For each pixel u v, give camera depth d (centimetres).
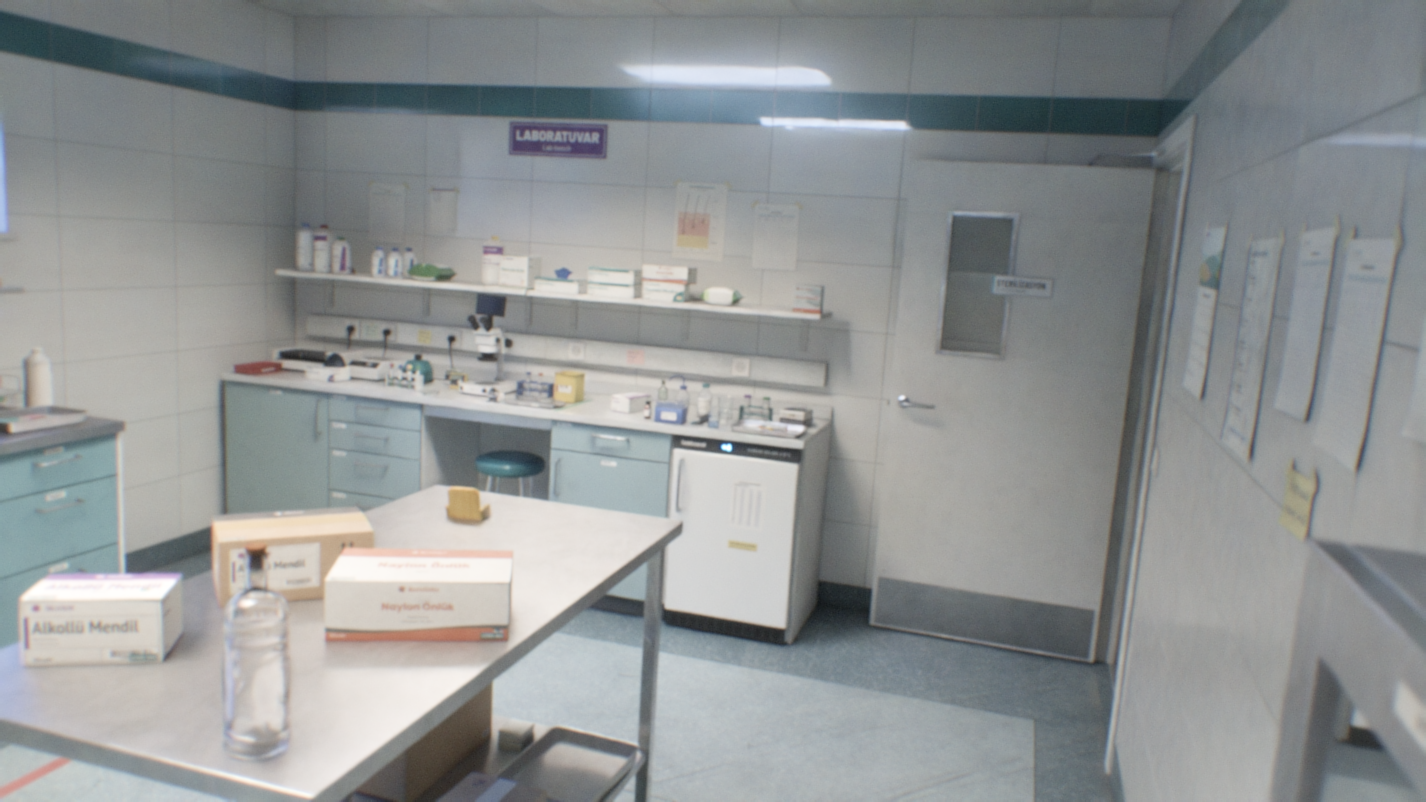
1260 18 233.1
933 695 402.8
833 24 458.2
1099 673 434.8
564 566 248.0
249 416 506.5
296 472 502.7
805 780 332.8
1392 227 130.9
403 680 181.2
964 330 459.3
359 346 552.8
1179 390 291.2
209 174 493.8
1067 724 385.0
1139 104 426.6
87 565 375.3
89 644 178.9
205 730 159.6
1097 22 427.0
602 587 239.7
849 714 381.8
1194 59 337.4
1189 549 248.1
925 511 457.7
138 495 473.8
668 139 487.4
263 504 511.2
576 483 459.1
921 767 346.0
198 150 485.9
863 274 469.1
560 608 220.4
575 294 481.8
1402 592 63.8
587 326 512.4
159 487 485.0
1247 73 241.4
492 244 506.9
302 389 495.2
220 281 507.8
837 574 491.7
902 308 449.1
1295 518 159.1
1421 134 124.3
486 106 512.5
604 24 489.0
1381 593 63.0
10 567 346.2
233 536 209.9
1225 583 204.5
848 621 476.7
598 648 427.8
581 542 267.9
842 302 473.6
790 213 474.9
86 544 373.9
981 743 365.7
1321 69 174.5
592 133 497.7
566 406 472.5
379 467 488.3
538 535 271.7
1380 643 59.1
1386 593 63.1
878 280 467.5
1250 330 206.2
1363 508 130.0
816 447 452.8
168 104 466.6
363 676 181.8
